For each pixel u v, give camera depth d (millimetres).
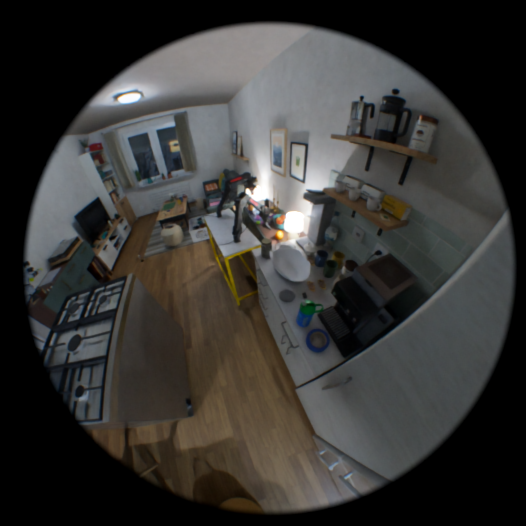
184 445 867
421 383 168
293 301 887
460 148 312
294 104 1021
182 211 2789
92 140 2068
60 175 1414
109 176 2538
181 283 2127
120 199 2964
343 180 837
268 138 1651
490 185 269
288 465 803
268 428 1014
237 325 1706
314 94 802
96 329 684
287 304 874
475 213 341
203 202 3914
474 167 296
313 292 929
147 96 1364
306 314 673
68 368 482
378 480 249
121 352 620
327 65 598
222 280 2169
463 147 301
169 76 1011
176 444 862
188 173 3535
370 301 557
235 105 2342
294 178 1416
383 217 600
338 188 788
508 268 70
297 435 967
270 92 1235
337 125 773
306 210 1442
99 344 625
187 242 2817
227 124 3143
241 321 1742
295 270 1046
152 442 836
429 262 560
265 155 1888
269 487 685
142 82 953
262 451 883
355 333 721
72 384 447
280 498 624
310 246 1119
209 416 1061
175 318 1738
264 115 1532
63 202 1517
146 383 706
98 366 544
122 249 2764
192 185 3856
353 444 398
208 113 2813
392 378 226
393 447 220
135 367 678
